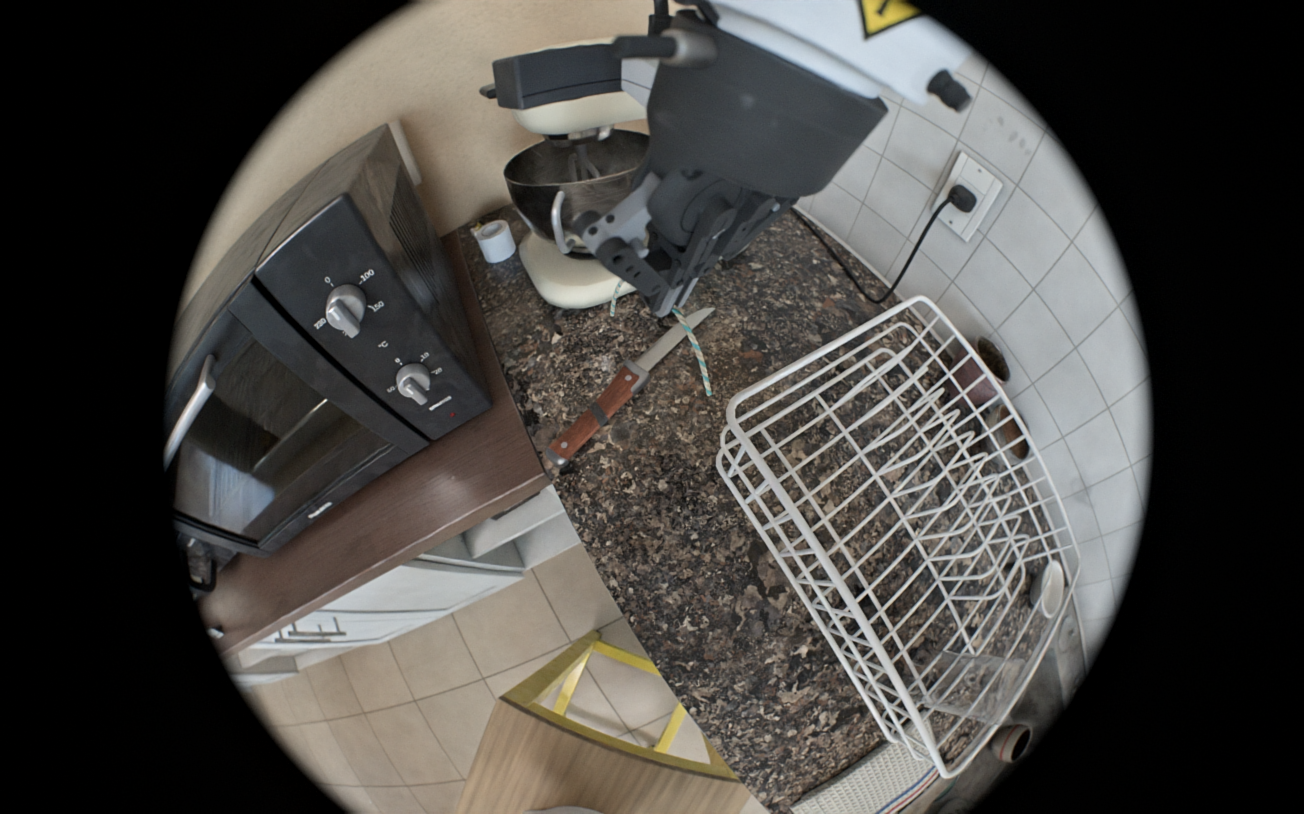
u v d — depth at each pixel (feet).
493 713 1.113
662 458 1.198
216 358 0.323
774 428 1.244
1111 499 0.587
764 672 0.901
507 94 0.285
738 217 0.448
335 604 1.384
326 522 1.048
